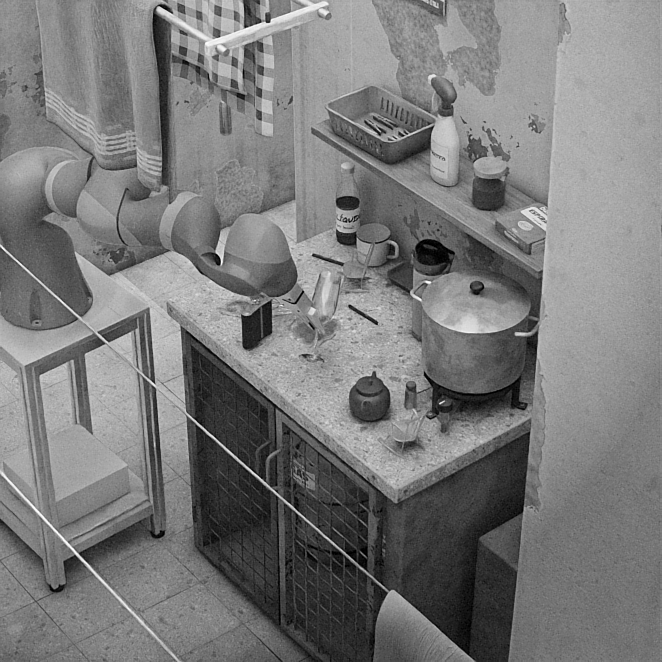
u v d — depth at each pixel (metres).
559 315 1.218
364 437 3.894
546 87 3.807
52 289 4.399
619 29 1.074
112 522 4.739
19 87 5.487
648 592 1.225
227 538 4.797
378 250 4.442
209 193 6.118
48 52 3.599
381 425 3.926
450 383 3.859
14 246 4.344
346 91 4.485
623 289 1.150
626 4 1.061
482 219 3.909
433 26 4.085
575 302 1.198
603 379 1.197
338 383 4.069
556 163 1.169
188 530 4.891
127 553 4.823
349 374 4.095
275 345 4.211
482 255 4.209
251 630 4.537
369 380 3.915
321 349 4.186
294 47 4.626
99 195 3.919
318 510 4.105
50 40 3.569
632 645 1.261
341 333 4.236
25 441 5.272
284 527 4.268
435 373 3.881
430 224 4.356
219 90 3.597
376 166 4.132
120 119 3.425
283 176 6.286
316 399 4.023
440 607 4.055
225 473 4.695
